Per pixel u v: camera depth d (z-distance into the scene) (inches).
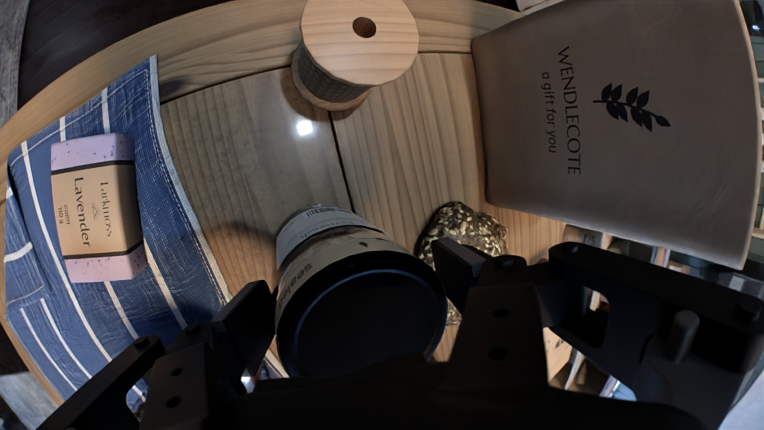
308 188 6.46
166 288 5.11
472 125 8.25
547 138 6.14
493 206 9.30
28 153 2.30
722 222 2.15
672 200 3.26
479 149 8.54
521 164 7.23
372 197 7.23
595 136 4.79
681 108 2.63
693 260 33.72
